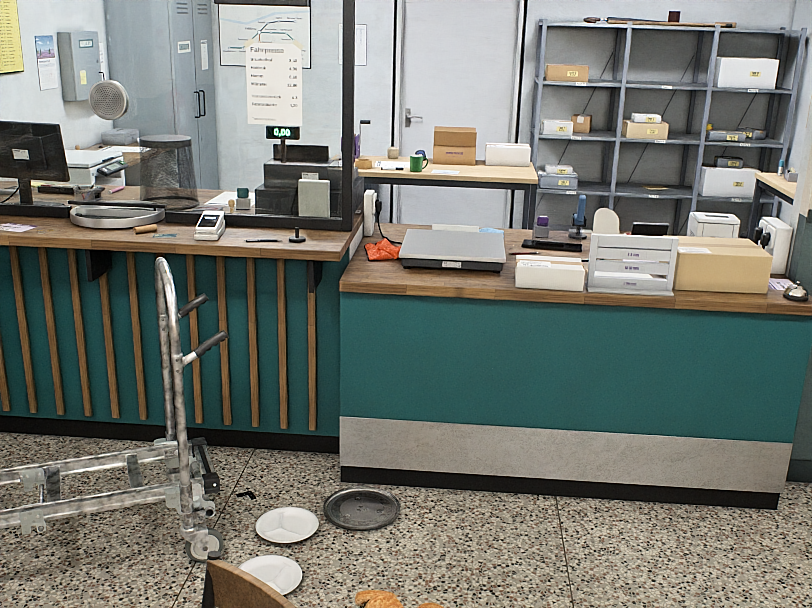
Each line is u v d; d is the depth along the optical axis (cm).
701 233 352.3
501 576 280.6
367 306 307.9
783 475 316.3
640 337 303.8
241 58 653.6
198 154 631.2
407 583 275.6
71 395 355.0
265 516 307.2
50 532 296.3
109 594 265.8
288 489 328.3
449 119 667.1
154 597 265.1
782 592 276.5
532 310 303.6
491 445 321.4
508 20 640.2
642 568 286.8
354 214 360.2
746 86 592.3
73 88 510.1
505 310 304.4
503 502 323.9
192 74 608.2
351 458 327.8
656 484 321.5
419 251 319.4
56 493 270.8
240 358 343.6
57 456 346.9
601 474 321.9
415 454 325.1
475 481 329.8
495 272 317.5
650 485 324.7
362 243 353.8
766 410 309.1
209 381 348.0
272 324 337.8
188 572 277.6
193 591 268.5
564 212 674.4
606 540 301.9
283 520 307.0
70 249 332.1
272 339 339.9
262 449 357.8
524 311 304.0
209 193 393.3
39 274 338.5
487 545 297.0
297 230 313.4
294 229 331.9
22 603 260.3
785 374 304.2
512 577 280.2
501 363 311.1
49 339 345.4
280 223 332.5
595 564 288.3
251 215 332.9
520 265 299.4
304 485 331.4
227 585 148.9
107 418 357.2
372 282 302.1
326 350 339.7
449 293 300.8
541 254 345.6
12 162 347.3
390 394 318.4
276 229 331.0
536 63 636.2
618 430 316.1
